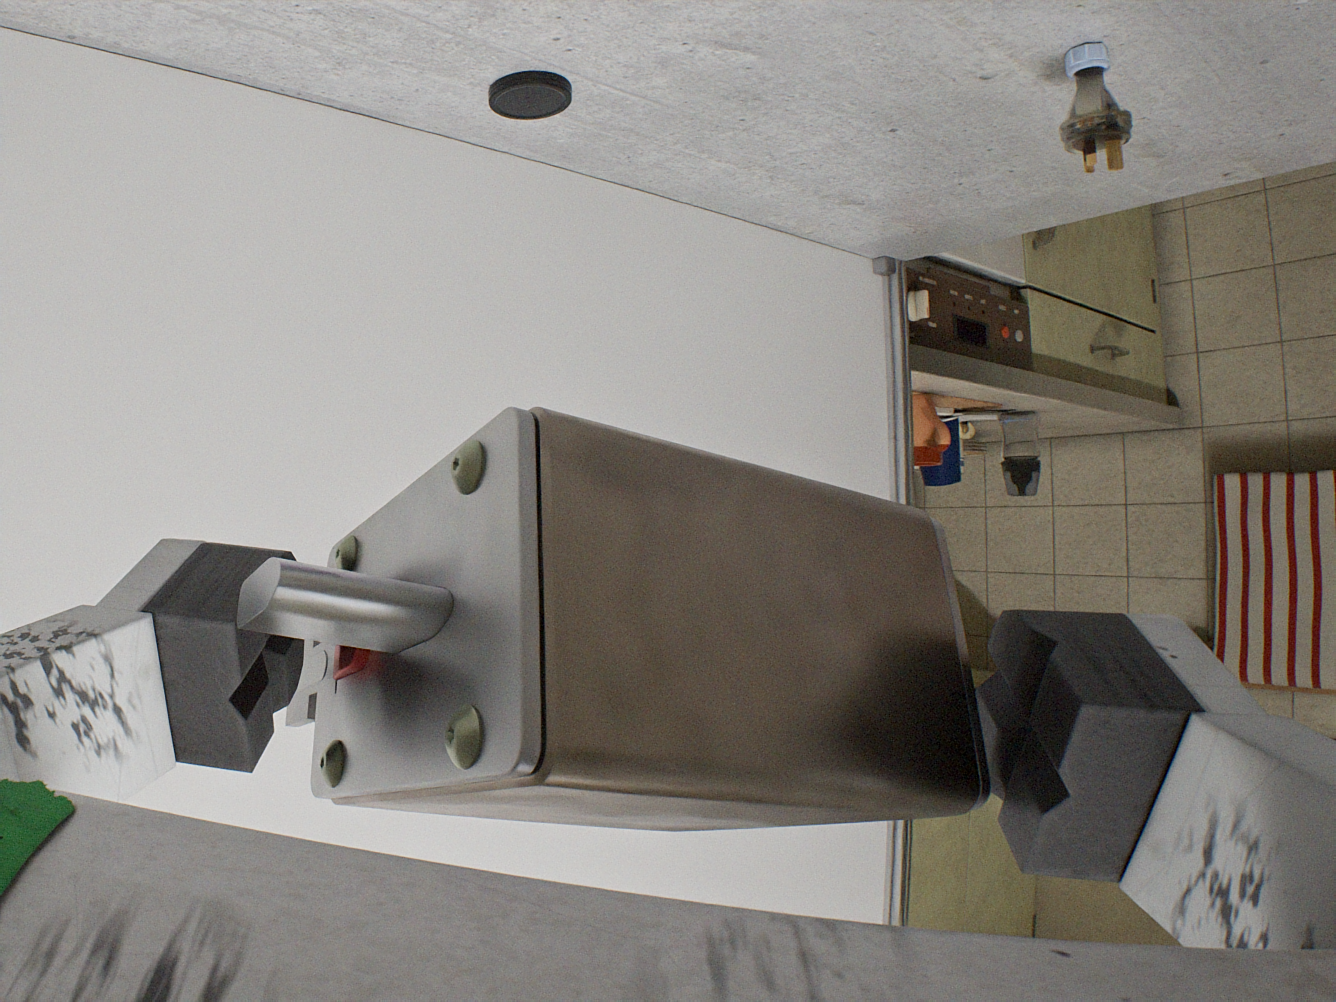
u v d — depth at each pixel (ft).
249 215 2.123
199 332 2.045
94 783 0.272
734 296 2.898
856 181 2.560
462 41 1.911
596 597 0.221
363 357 2.237
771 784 0.220
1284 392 4.849
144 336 1.986
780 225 2.974
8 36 1.891
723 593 0.236
